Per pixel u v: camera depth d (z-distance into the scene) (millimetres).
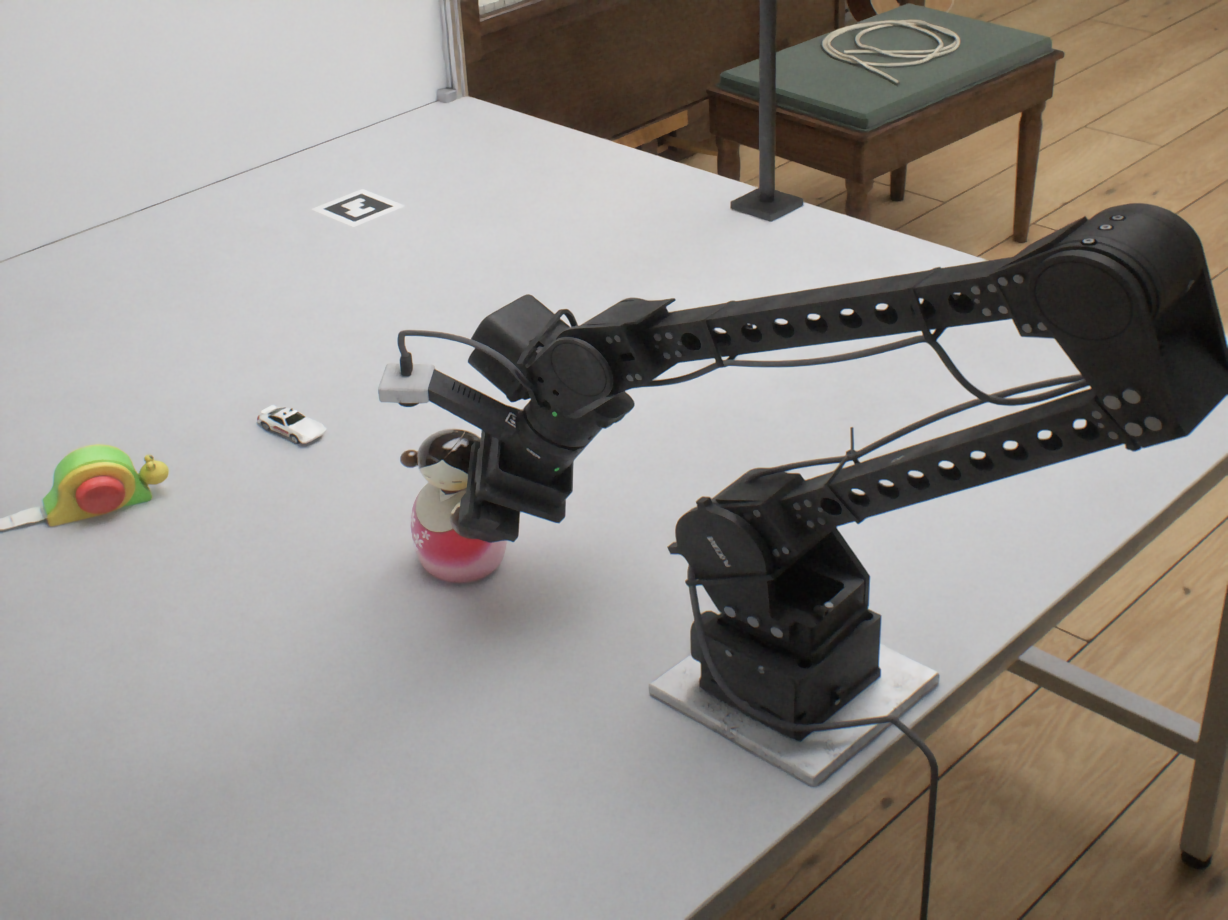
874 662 1273
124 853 1165
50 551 1481
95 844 1174
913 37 3306
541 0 3000
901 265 1906
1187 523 2621
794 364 1110
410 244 1999
